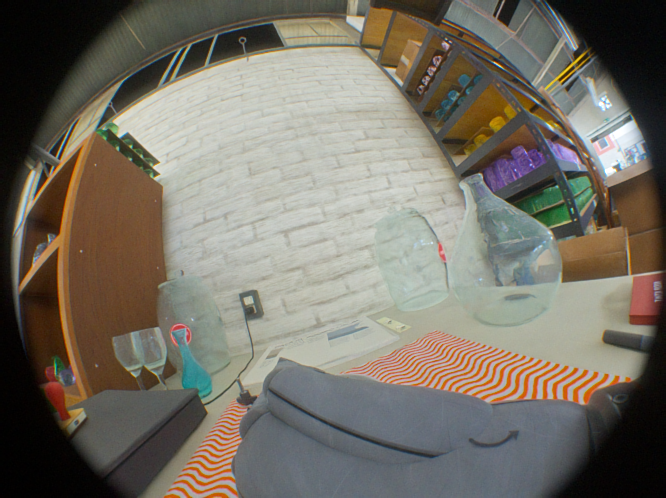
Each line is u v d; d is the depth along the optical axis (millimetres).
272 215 774
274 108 877
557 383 77
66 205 157
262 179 792
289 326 704
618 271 95
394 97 1038
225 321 670
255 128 843
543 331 156
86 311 192
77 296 174
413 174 908
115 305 299
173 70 952
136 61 805
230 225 736
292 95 920
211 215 730
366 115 948
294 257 753
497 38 1539
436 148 982
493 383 137
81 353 138
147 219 522
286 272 743
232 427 181
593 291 128
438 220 880
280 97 906
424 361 253
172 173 731
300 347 504
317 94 937
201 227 716
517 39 1305
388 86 1059
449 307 444
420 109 906
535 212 529
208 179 755
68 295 146
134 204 447
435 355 256
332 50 1089
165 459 81
